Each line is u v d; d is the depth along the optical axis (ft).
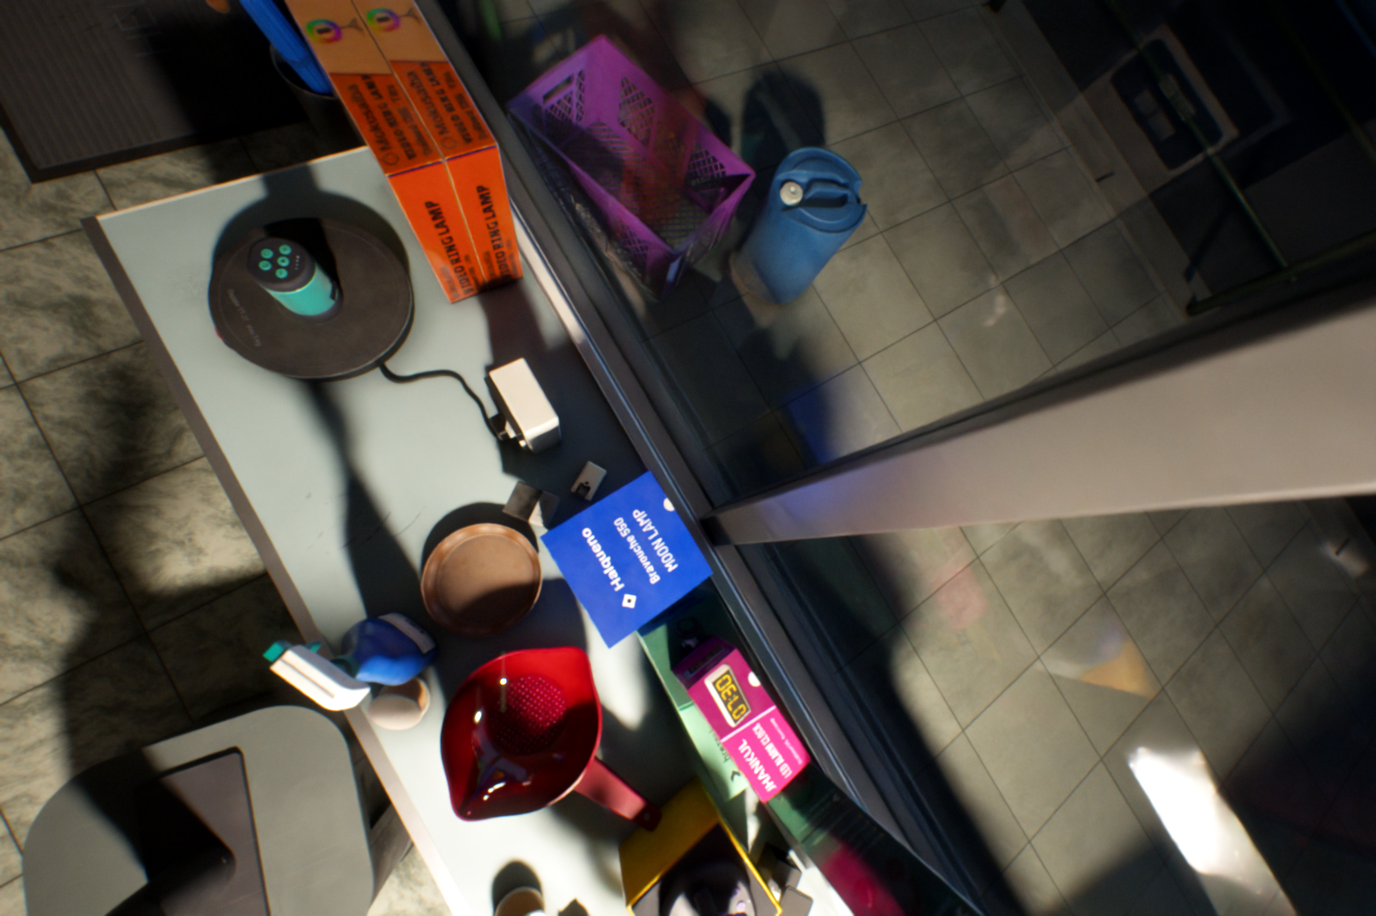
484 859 2.299
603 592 2.004
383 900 3.587
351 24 1.899
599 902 2.380
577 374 2.855
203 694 3.559
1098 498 0.748
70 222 3.915
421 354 2.662
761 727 1.929
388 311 2.517
